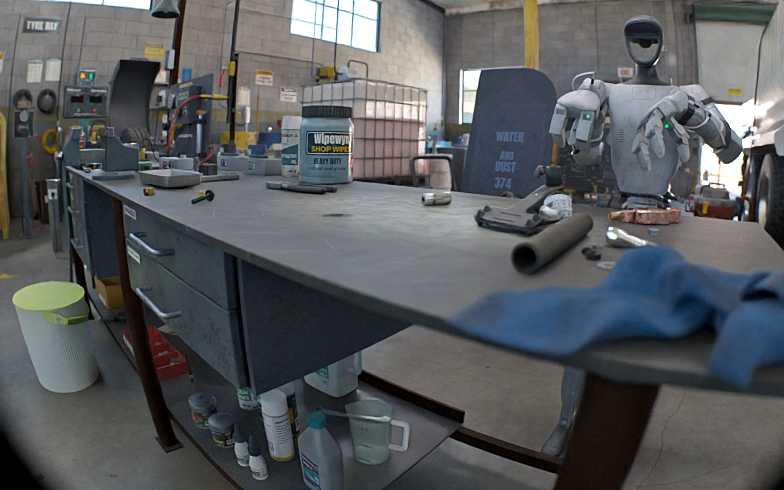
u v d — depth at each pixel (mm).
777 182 2904
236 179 1229
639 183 985
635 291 295
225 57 6025
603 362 232
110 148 1113
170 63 2056
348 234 573
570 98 810
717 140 748
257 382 571
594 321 256
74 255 1667
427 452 958
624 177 1011
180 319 682
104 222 1383
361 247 506
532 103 2486
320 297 671
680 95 754
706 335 237
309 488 786
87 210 1332
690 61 7281
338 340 710
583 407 253
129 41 4712
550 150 2369
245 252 464
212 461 840
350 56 8182
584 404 252
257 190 1003
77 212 1414
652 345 237
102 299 1646
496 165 2555
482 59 10316
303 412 1112
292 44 7040
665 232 597
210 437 914
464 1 9848
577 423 257
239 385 564
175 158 1379
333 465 745
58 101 3974
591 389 246
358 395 1235
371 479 841
